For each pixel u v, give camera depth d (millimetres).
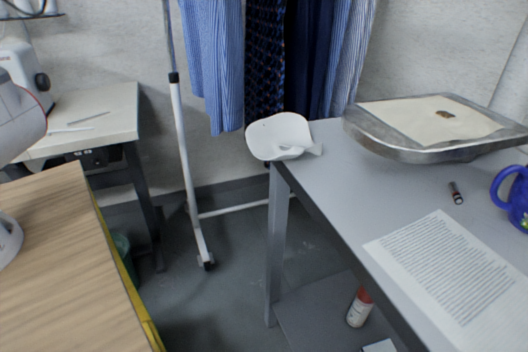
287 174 514
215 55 760
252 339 1074
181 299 1203
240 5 720
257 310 1179
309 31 825
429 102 539
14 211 459
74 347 286
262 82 1080
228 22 679
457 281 319
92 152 829
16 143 394
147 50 1201
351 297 1020
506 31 593
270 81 992
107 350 288
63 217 455
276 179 664
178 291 1235
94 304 332
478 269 333
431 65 814
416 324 277
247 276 1319
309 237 1531
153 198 1650
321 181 481
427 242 372
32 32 983
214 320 1133
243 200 1763
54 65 1079
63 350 282
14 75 785
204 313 1156
